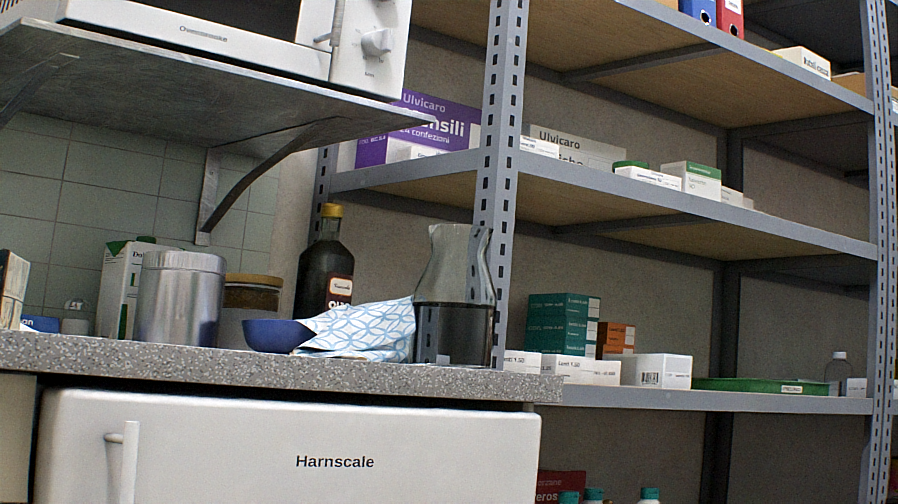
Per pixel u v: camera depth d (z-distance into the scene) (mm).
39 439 893
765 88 2251
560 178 1603
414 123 1476
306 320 1314
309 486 1026
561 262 2185
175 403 945
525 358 1587
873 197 2303
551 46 2068
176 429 942
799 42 2878
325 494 1037
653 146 2418
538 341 1986
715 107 2423
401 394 1111
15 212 1463
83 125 1541
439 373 1146
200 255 1354
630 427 2279
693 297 2461
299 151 1676
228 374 983
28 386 896
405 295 1918
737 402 1846
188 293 1339
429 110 1858
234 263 1691
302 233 1790
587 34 1986
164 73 1275
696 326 2459
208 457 959
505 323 1499
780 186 2753
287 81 1317
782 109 2401
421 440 1122
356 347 1260
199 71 1264
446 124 1881
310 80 1365
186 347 958
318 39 1350
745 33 2730
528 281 2119
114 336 1429
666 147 2449
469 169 1560
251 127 1533
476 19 1936
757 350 2614
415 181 1790
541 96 2195
